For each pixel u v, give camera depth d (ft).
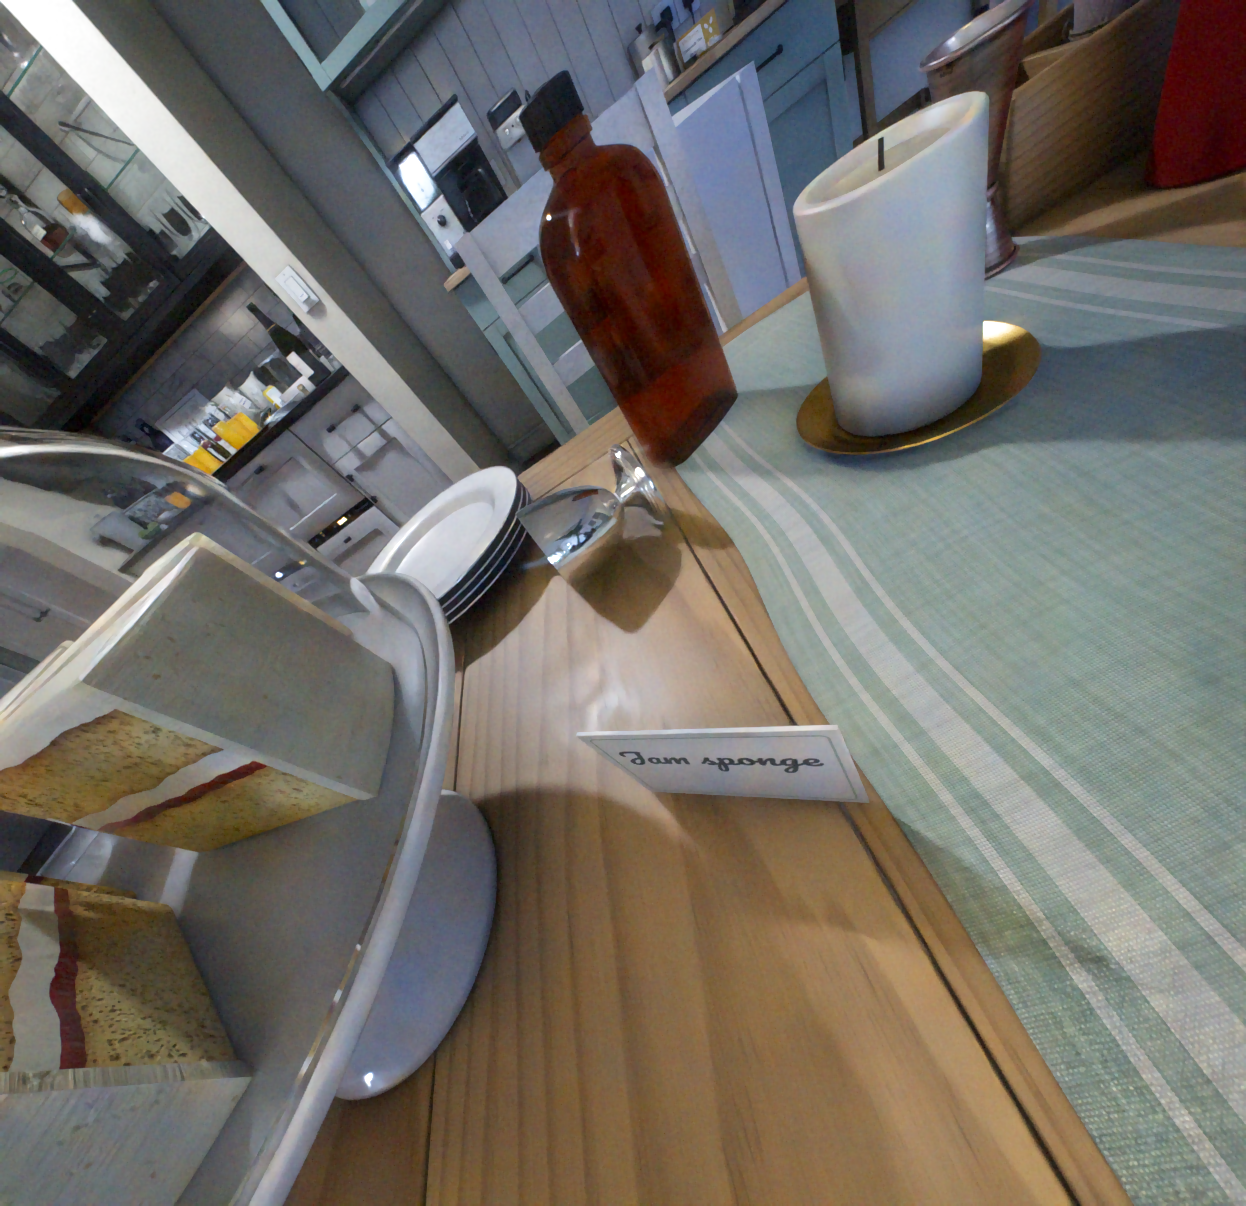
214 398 6.708
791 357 1.167
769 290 4.268
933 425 0.770
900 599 0.630
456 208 5.558
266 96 5.389
